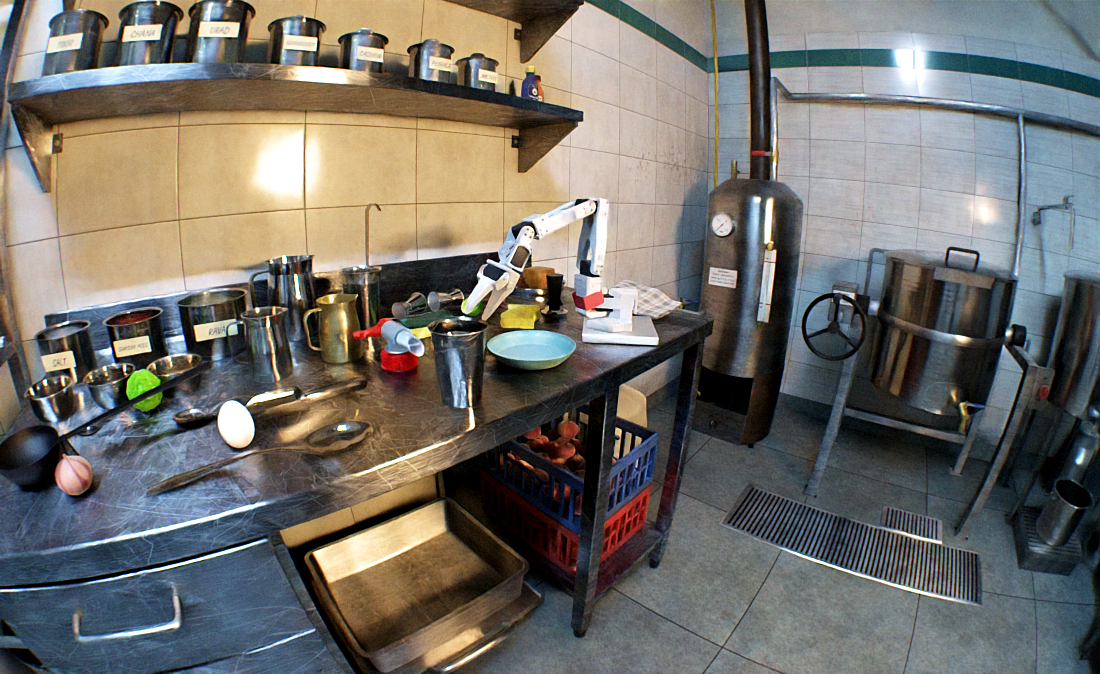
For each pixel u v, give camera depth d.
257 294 0.790
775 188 1.615
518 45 1.212
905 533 1.007
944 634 0.530
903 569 0.851
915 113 1.399
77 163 0.457
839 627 0.735
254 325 0.522
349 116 0.897
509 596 0.858
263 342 0.530
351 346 0.643
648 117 1.775
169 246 0.648
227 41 0.504
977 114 1.155
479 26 1.098
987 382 0.908
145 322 0.508
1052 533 0.510
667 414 2.143
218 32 0.484
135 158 0.559
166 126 0.595
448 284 1.157
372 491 0.384
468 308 0.662
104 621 0.148
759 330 1.691
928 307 1.031
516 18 1.143
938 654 0.477
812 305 1.303
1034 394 0.707
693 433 1.939
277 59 0.608
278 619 0.302
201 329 0.565
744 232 1.650
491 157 1.221
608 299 0.809
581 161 1.504
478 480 1.332
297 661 0.312
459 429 0.471
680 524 1.316
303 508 0.328
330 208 0.909
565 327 0.873
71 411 0.327
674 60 1.883
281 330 0.558
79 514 0.185
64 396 0.311
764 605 0.898
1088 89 0.597
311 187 0.867
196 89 0.507
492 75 0.948
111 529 0.192
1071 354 0.685
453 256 1.162
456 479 1.309
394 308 0.898
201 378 0.495
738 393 2.208
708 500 1.434
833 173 1.774
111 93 0.385
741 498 1.417
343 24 0.826
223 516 0.269
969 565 0.722
